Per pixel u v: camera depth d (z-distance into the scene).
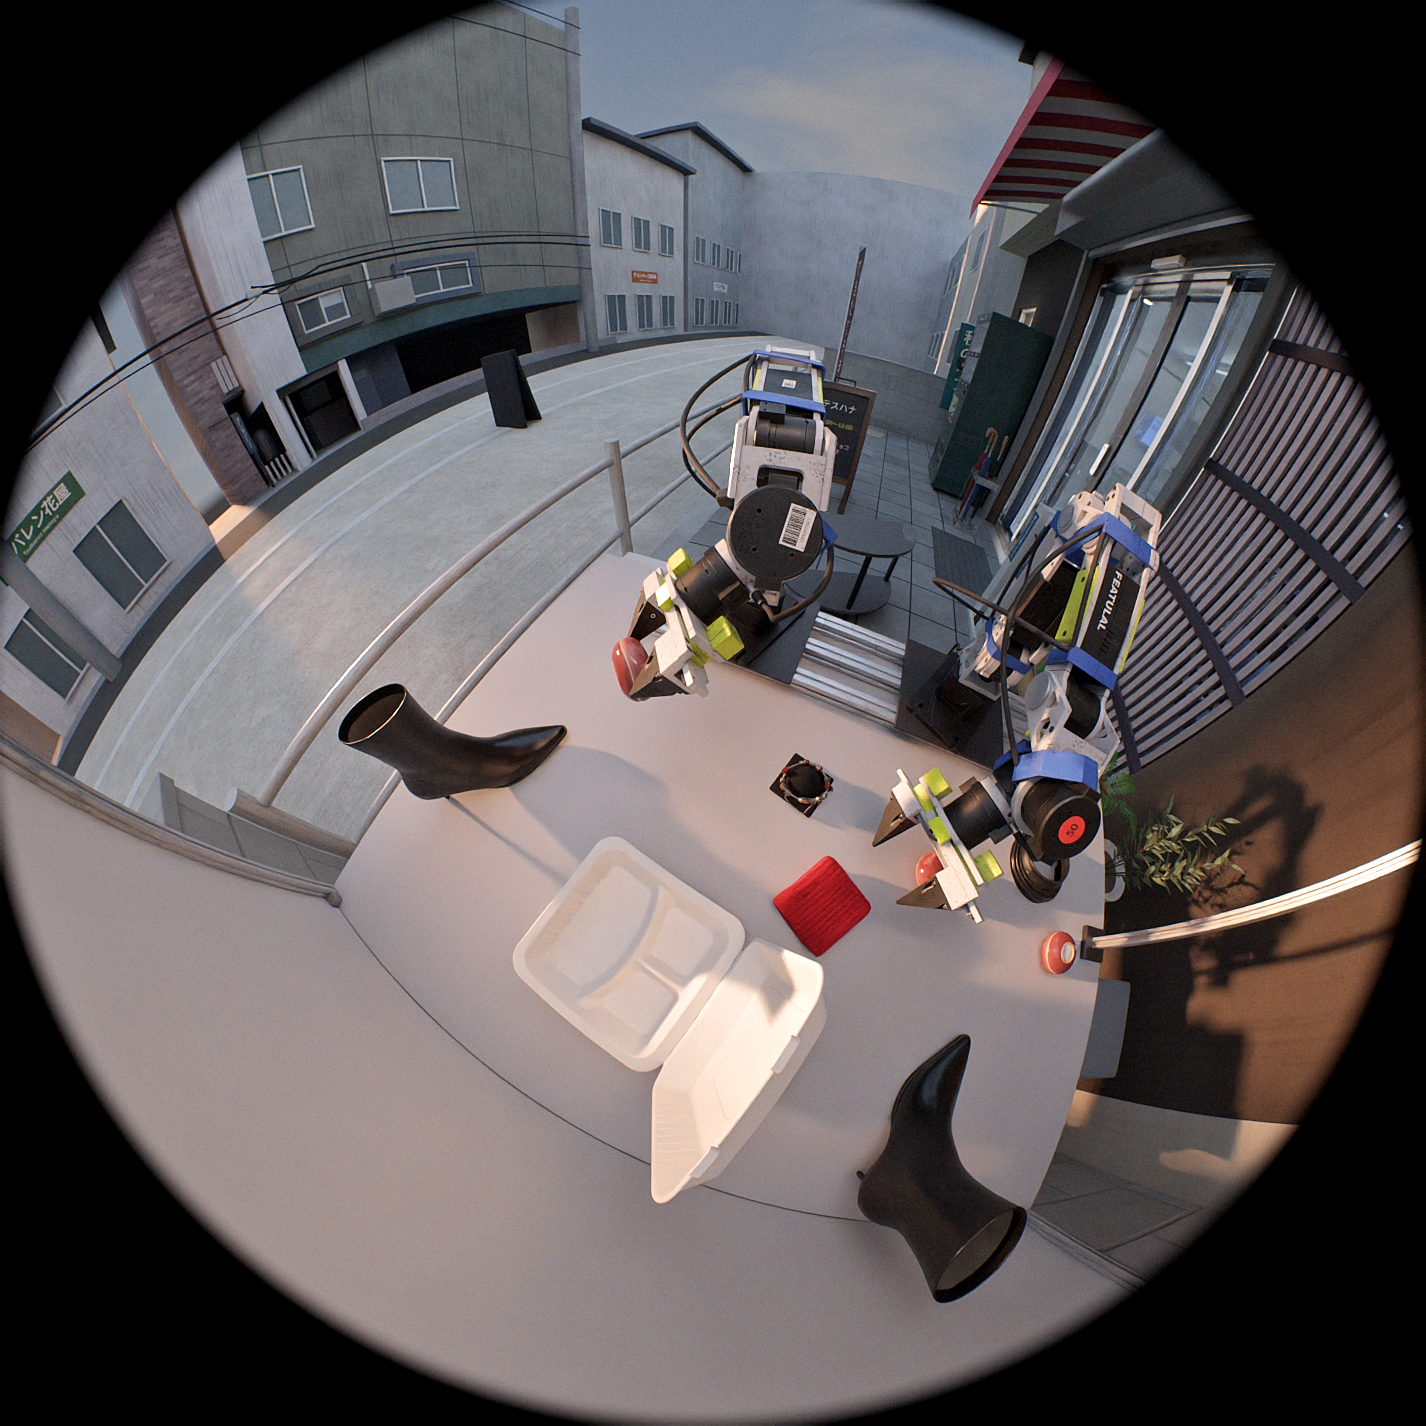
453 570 0.843
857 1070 0.310
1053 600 0.339
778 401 0.268
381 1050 0.202
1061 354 1.285
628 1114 0.281
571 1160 0.202
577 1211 0.133
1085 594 0.227
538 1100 0.279
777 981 0.303
